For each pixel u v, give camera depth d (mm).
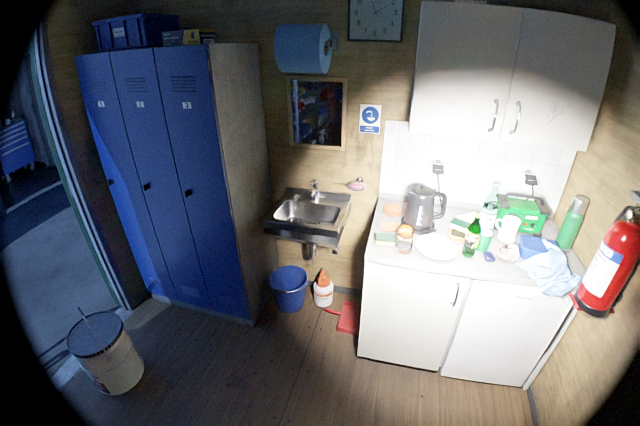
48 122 1485
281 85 1733
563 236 1379
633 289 939
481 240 1379
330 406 1569
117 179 1702
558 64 1085
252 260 1909
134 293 2122
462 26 1120
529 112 1194
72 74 1473
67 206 3471
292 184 2018
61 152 1515
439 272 1321
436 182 1756
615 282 938
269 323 2078
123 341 1518
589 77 1071
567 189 1556
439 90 1249
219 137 1409
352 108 1694
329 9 1491
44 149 4607
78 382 1529
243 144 1631
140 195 1708
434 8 1116
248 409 1535
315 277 2352
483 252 1373
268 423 1473
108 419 1368
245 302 1900
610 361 965
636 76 1004
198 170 1514
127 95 1418
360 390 1656
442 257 1356
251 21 1607
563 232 1377
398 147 1718
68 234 2931
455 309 1421
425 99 1279
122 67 1353
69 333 1431
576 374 1179
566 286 1187
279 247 2303
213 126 1377
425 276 1376
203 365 1759
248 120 1651
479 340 1488
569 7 1214
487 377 1604
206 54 1229
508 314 1371
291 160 1938
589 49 1027
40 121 4381
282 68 1470
